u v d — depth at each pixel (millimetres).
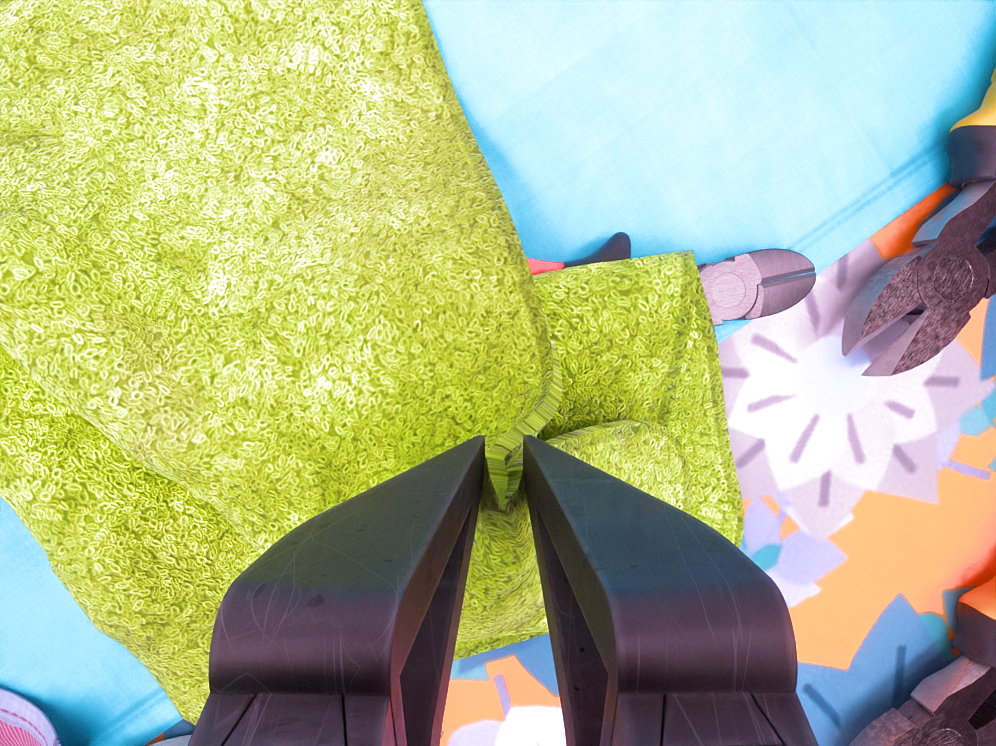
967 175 191
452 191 181
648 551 82
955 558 217
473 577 149
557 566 118
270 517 174
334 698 68
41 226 159
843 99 203
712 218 204
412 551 82
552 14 197
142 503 179
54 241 158
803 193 204
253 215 184
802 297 197
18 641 205
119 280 163
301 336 172
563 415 186
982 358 212
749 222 204
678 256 178
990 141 185
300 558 79
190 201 180
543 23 197
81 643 205
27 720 204
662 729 67
